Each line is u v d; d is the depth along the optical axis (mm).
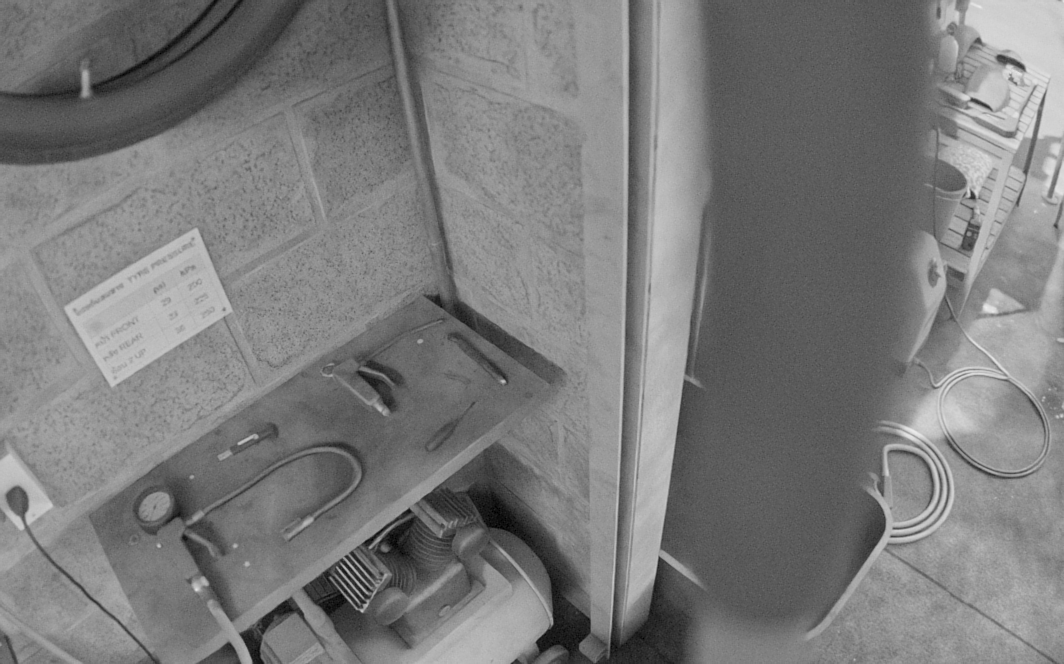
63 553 905
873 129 59
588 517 1367
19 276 701
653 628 1681
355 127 967
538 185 906
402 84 955
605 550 1259
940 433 2018
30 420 788
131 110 528
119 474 937
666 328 937
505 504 1702
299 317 1061
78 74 647
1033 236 2733
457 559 1257
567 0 687
